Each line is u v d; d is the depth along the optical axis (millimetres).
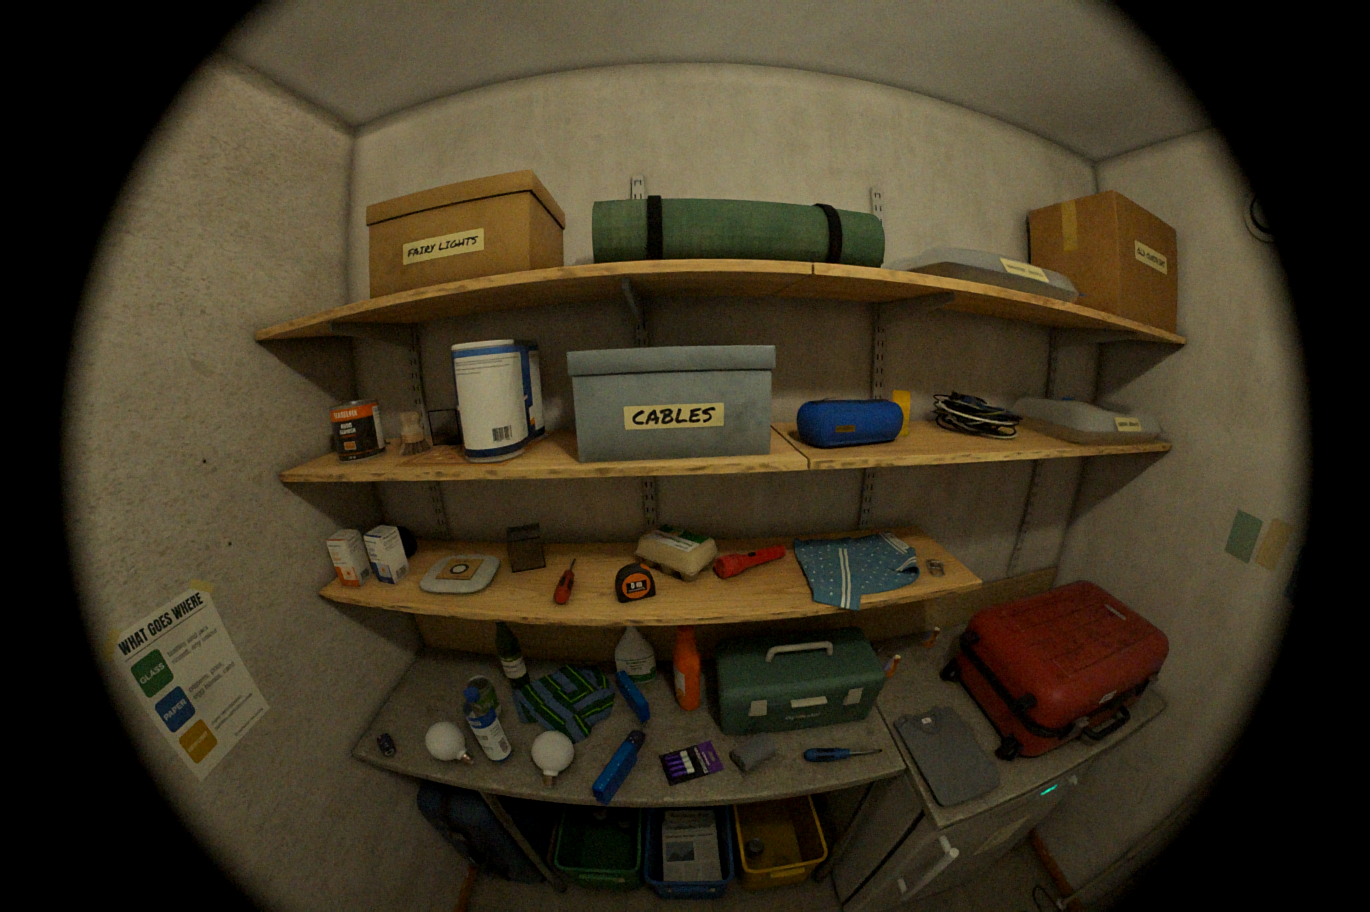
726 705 751
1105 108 440
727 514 946
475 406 581
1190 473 561
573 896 874
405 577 750
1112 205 472
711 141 713
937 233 770
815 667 797
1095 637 620
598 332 824
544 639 1025
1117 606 691
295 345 610
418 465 610
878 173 732
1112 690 503
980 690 742
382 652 835
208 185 312
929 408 889
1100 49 292
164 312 294
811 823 994
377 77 489
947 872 649
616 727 824
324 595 651
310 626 610
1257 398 358
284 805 382
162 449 314
